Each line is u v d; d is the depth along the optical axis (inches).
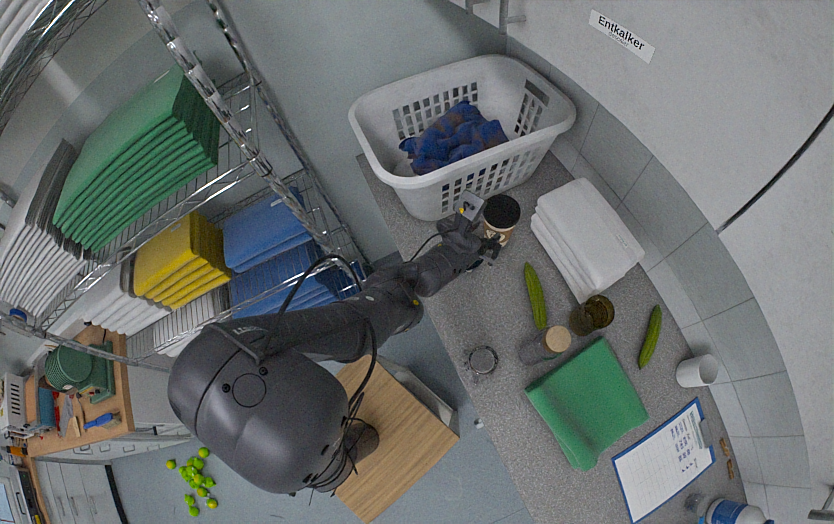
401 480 26.14
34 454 21.43
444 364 61.28
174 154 15.19
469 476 50.56
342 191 45.96
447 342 29.04
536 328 28.49
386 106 32.60
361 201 49.95
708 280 20.31
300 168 38.47
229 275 31.68
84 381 25.74
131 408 29.54
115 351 32.33
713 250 18.89
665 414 22.34
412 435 28.19
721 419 20.18
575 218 26.39
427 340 63.89
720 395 20.48
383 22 26.31
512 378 26.76
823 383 3.58
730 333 18.56
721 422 20.02
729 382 19.12
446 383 59.53
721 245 17.85
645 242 27.64
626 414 21.70
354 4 23.39
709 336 21.46
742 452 16.46
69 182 12.93
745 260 7.45
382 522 47.55
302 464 4.91
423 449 27.43
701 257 20.52
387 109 32.95
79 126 16.64
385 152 36.52
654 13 6.70
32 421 21.32
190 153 15.71
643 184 24.80
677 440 20.64
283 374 5.85
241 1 18.22
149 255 26.06
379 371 31.49
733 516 11.53
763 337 14.57
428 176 24.56
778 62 3.36
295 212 23.26
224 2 17.45
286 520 48.14
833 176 2.87
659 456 20.44
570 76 12.95
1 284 9.46
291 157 36.27
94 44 12.29
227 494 50.80
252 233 30.67
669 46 7.02
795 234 4.91
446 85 33.26
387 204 36.82
